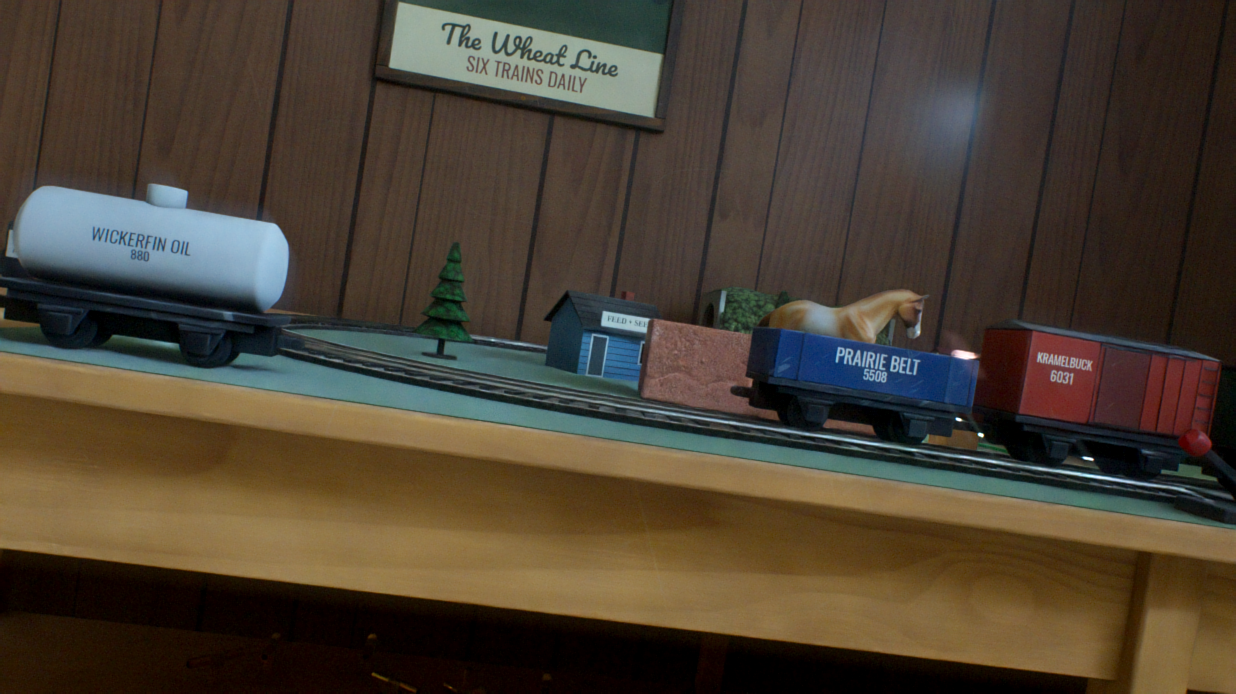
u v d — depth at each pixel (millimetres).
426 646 1459
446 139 1427
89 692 1127
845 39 1496
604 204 1461
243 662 1284
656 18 1451
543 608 471
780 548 484
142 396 403
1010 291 1550
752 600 484
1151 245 1577
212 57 1381
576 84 1441
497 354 1077
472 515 464
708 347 728
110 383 401
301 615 1434
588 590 473
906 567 493
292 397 412
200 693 1171
